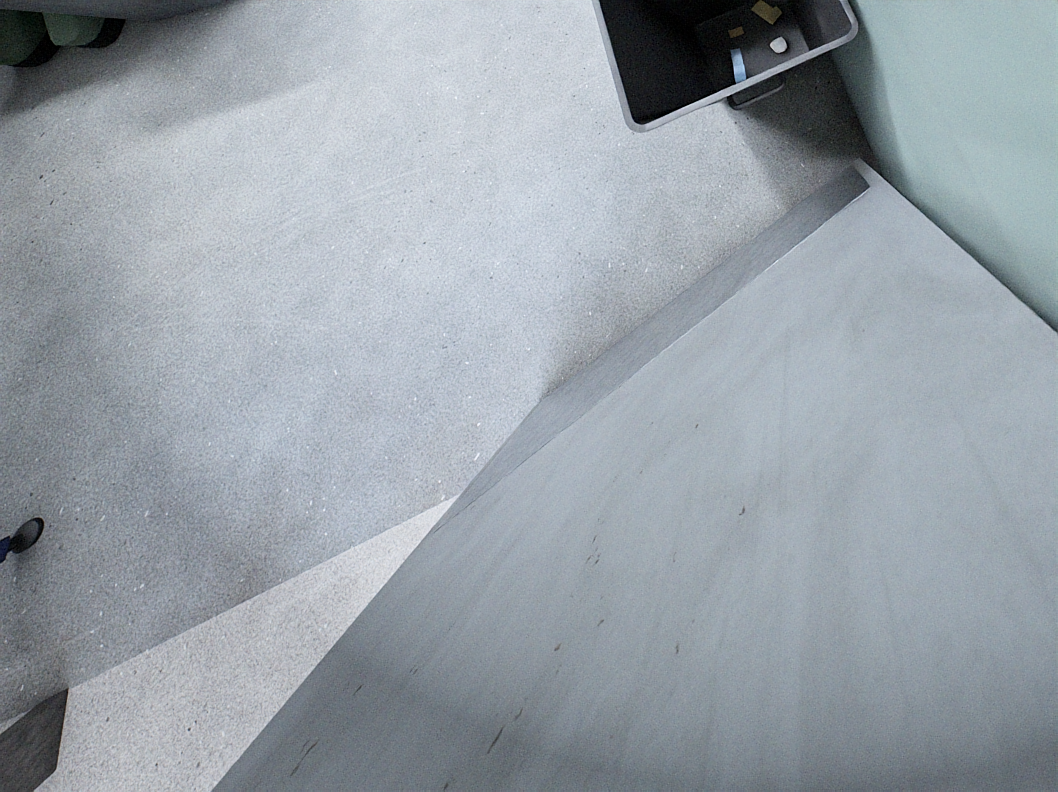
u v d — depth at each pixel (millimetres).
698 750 163
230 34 1008
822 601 182
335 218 868
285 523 704
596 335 799
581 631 247
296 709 361
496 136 927
